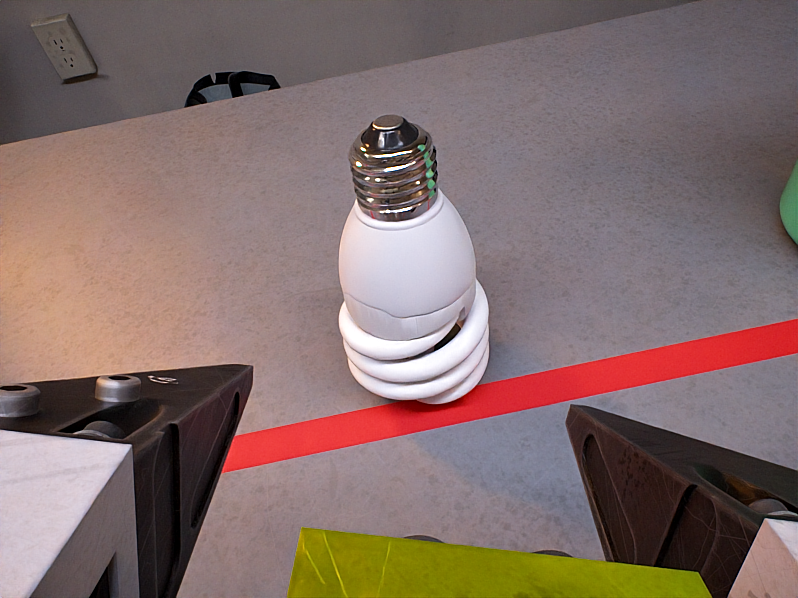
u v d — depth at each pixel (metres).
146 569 0.075
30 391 0.076
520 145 0.333
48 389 0.089
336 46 1.373
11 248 0.333
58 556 0.051
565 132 0.335
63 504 0.056
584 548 0.194
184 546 0.092
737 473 0.091
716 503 0.076
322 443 0.231
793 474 0.094
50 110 1.377
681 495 0.084
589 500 0.116
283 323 0.272
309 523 0.211
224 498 0.222
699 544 0.080
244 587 0.200
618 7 1.411
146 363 0.268
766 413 0.215
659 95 0.345
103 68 1.327
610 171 0.309
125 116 1.415
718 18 0.390
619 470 0.104
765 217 0.275
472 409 0.231
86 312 0.293
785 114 0.320
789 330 0.235
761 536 0.067
